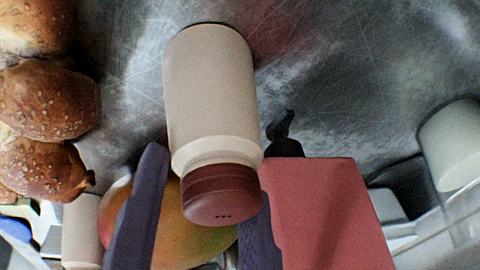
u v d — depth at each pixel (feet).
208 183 0.400
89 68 0.613
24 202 1.022
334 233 0.552
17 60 0.402
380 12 0.585
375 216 0.601
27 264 7.938
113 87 0.670
